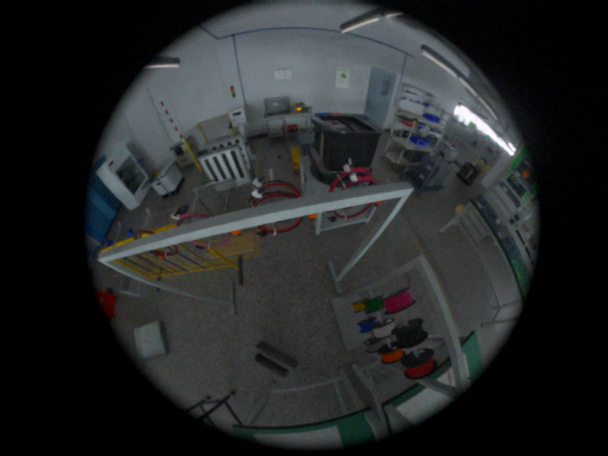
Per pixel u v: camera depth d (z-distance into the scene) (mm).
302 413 607
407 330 378
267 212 269
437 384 188
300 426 250
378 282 610
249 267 1499
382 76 2549
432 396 236
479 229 1067
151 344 686
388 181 2412
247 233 1742
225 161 1473
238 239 1688
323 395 739
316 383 714
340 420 266
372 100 3207
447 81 2305
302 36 1552
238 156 1489
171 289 544
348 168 337
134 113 1297
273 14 949
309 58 2058
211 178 1573
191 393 527
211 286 1334
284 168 2586
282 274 1467
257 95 2571
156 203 2161
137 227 1768
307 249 1643
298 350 1022
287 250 1633
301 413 607
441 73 2107
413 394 288
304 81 2549
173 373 610
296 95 2826
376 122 3876
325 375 871
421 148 2225
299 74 2373
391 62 2149
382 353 508
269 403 658
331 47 1856
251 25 1069
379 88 2877
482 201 1080
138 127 1644
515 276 508
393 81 2662
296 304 1288
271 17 1008
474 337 374
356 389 758
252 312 1217
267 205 280
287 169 2564
